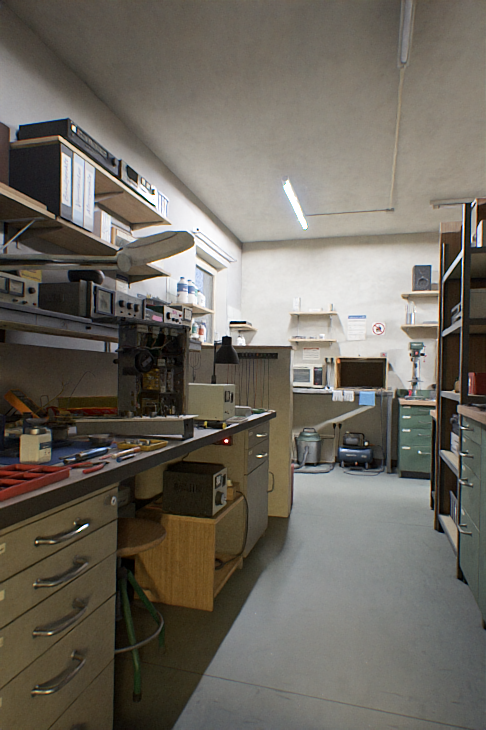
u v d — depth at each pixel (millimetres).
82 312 1958
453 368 3205
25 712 923
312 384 5338
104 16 2223
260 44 2390
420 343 5053
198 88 2771
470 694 1558
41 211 2005
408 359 5458
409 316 5295
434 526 3229
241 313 5999
